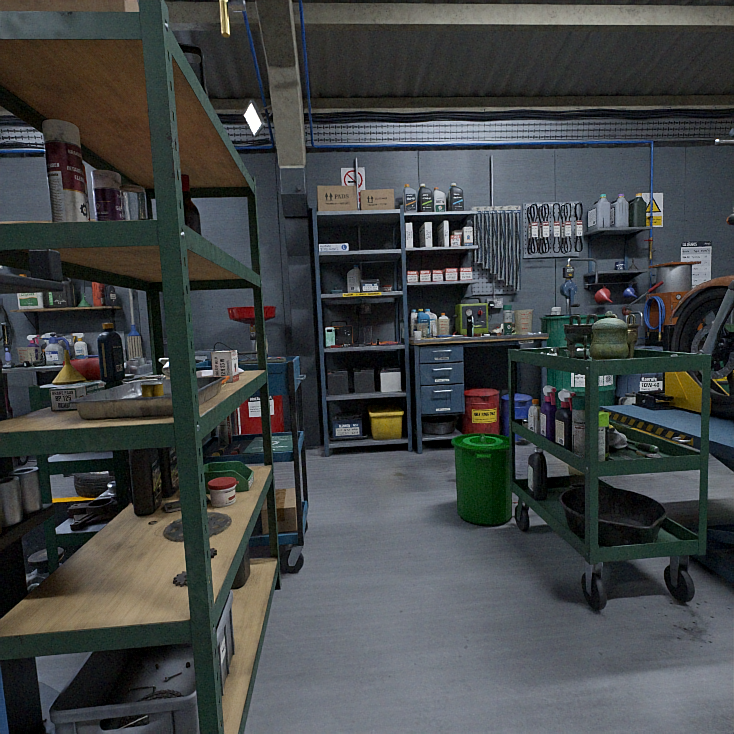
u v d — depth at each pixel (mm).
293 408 1853
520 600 1688
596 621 1555
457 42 3427
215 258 1054
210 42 3275
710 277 4238
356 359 4056
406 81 3780
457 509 2418
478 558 1996
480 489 2276
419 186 3965
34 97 1009
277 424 3634
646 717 1180
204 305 3914
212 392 1092
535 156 4020
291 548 1959
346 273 3983
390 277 4015
